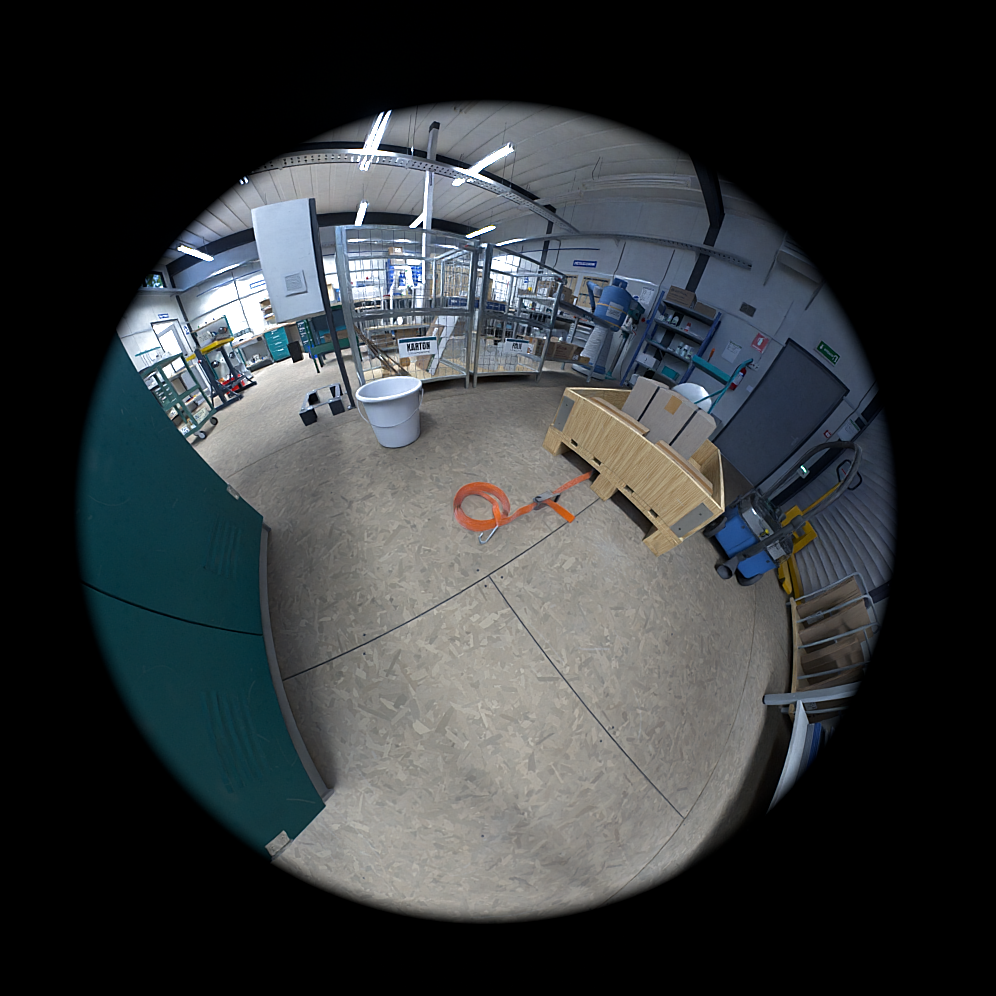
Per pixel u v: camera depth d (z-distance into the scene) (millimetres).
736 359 1190
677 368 2037
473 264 668
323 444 839
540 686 384
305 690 283
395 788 187
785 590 561
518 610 504
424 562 557
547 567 591
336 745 222
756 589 572
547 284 1132
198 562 177
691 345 1649
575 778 225
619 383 2906
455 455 864
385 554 553
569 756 266
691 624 481
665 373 2041
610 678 393
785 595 534
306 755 174
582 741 290
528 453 939
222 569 240
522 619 490
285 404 1163
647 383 600
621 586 569
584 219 1318
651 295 1639
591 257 1851
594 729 308
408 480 743
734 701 259
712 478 629
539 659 427
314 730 228
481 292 841
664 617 502
